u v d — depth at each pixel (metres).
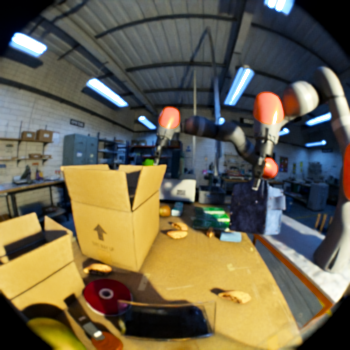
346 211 0.193
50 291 0.118
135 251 0.353
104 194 0.332
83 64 2.279
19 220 0.186
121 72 2.812
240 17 0.875
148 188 0.440
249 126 5.913
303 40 0.648
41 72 1.268
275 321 0.110
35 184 1.412
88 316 0.142
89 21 0.887
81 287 0.214
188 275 0.364
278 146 5.737
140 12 1.038
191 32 1.630
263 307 0.177
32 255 0.109
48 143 2.162
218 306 0.225
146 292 0.279
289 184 5.770
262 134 0.410
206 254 0.483
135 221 0.359
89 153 3.168
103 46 1.706
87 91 3.073
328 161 3.680
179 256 0.472
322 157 4.163
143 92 4.332
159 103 5.776
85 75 2.739
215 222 0.769
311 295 0.422
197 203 1.218
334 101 0.187
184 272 0.379
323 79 0.187
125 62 2.634
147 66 2.853
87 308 0.166
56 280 0.149
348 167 0.178
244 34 1.147
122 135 5.731
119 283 0.277
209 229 0.653
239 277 0.328
